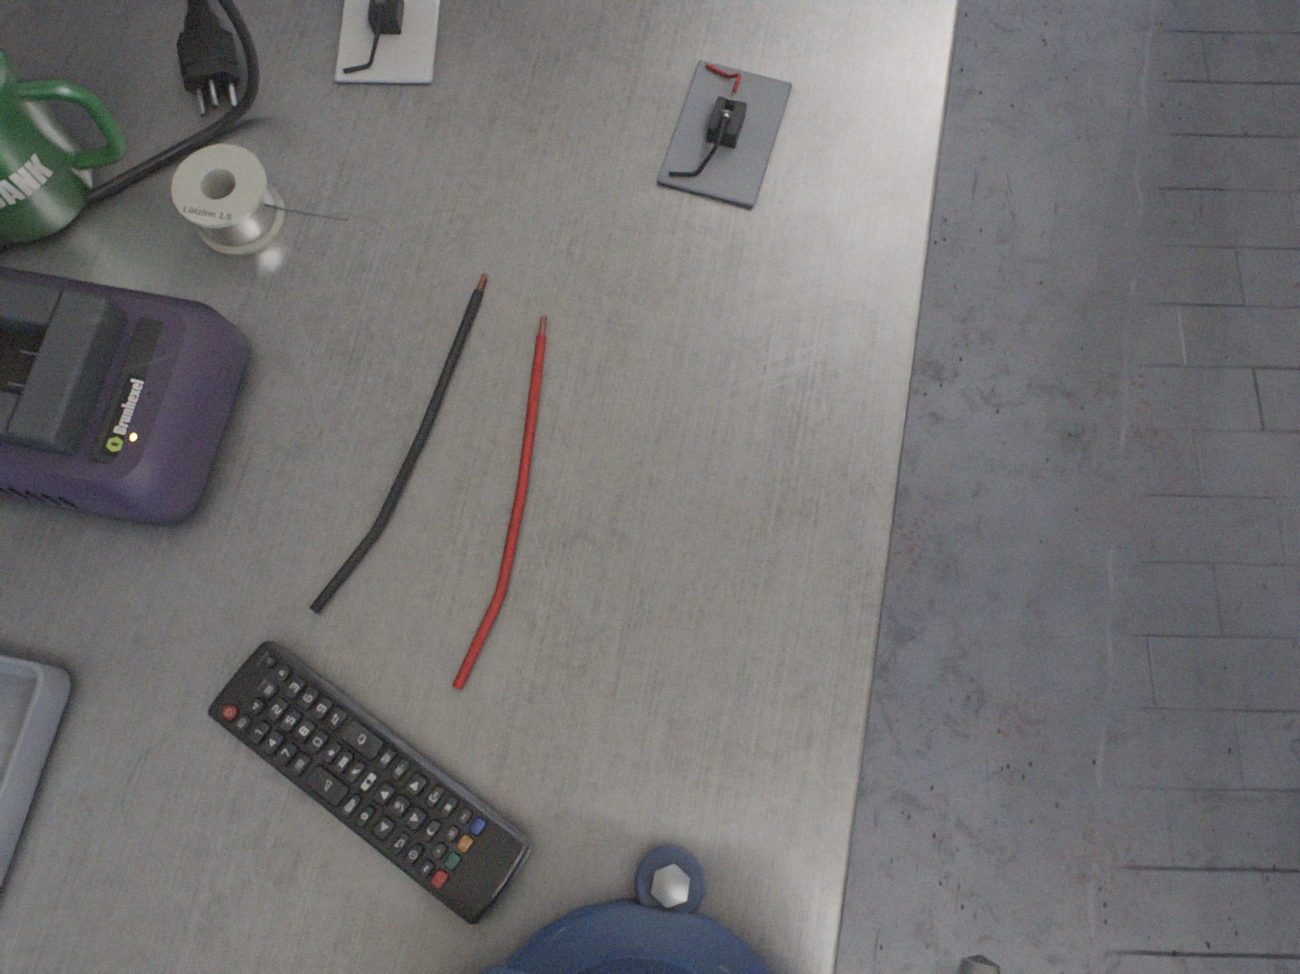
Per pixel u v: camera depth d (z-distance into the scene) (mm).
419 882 476
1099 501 1444
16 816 493
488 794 507
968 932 1281
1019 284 1543
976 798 1328
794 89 627
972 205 1583
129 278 590
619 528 546
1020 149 1612
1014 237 1566
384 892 494
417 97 626
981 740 1349
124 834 502
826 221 600
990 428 1476
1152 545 1425
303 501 551
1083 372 1501
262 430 563
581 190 606
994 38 1673
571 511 549
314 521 548
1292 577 1412
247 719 495
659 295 586
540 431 562
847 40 637
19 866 497
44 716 500
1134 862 1304
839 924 490
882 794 1329
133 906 492
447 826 483
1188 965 1270
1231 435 1472
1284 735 1350
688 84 628
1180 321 1525
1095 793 1329
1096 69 1655
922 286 589
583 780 509
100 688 522
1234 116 1629
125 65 633
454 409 566
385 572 539
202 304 544
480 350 576
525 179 609
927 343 1515
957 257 1556
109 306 515
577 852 499
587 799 506
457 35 639
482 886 475
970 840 1313
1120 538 1428
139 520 535
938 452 1465
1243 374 1500
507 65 632
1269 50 1666
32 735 493
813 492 552
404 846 480
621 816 504
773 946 486
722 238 597
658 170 610
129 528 547
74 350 503
